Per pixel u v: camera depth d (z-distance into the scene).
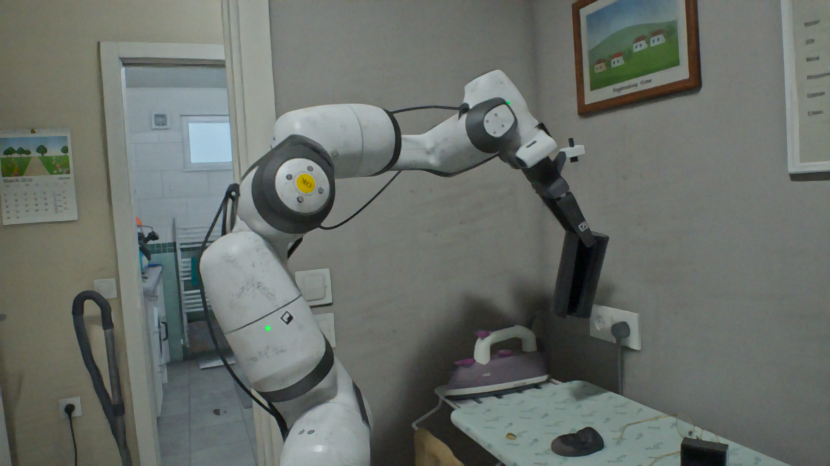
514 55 1.516
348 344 1.359
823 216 0.855
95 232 2.321
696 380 1.114
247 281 0.653
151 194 4.862
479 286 1.498
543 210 1.562
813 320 0.882
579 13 1.340
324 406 0.704
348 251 1.351
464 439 1.496
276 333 0.656
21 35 2.184
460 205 1.467
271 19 1.260
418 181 1.417
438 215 1.443
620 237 1.288
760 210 0.957
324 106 0.779
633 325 1.258
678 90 1.084
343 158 0.767
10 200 2.183
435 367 1.454
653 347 1.217
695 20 1.036
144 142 4.824
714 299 1.060
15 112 2.187
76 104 2.275
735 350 1.024
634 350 1.273
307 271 1.305
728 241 1.022
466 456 1.501
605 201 1.325
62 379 2.287
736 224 1.003
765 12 0.913
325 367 0.697
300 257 1.306
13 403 2.216
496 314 1.522
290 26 1.277
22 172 2.197
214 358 4.925
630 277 1.268
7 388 2.207
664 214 1.160
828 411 0.867
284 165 0.651
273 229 0.679
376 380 1.391
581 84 1.352
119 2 2.323
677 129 1.110
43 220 2.233
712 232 1.053
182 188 4.962
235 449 3.067
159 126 4.837
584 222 1.002
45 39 2.219
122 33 2.333
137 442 2.400
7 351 2.204
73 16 2.256
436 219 1.441
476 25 1.467
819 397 0.880
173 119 4.911
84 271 2.310
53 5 2.224
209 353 5.100
